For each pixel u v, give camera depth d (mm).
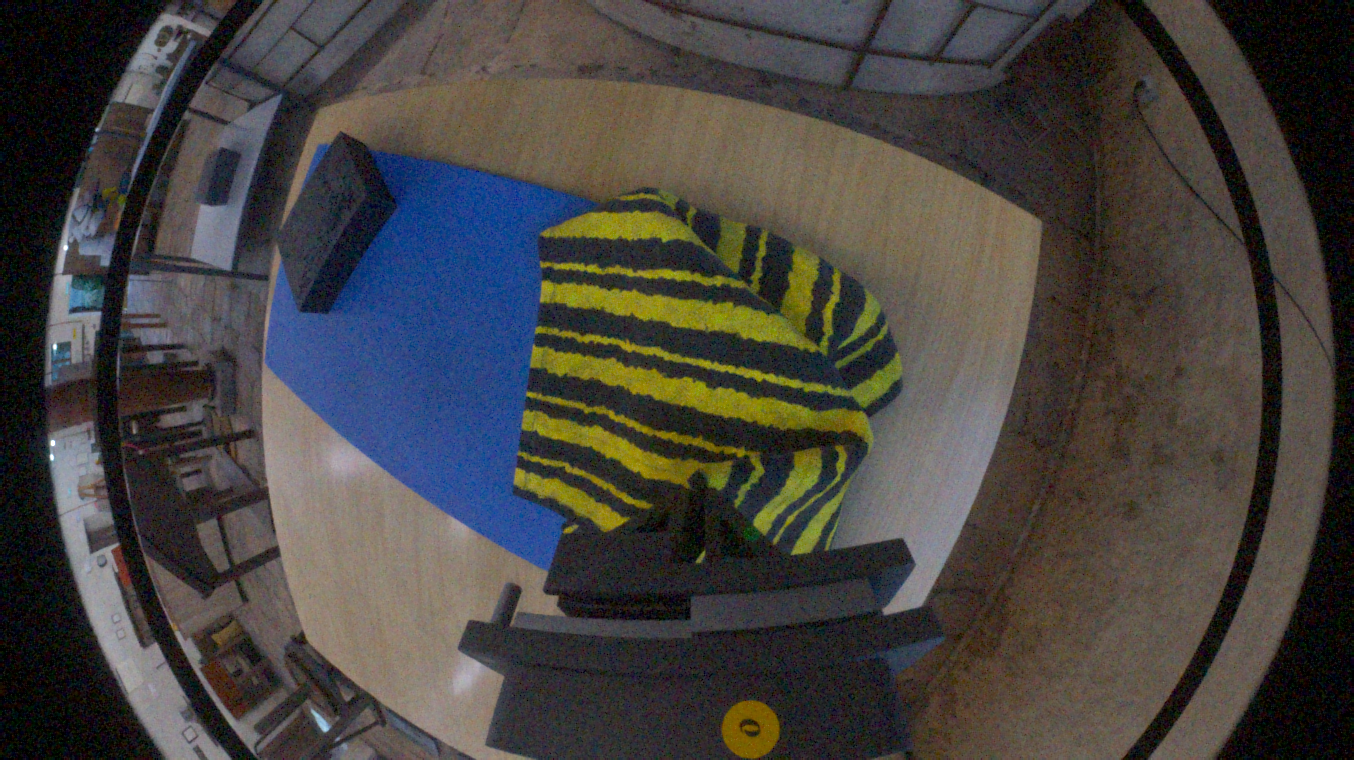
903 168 173
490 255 196
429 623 241
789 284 167
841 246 183
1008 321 177
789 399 157
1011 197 782
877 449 192
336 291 205
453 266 198
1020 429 854
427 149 196
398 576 238
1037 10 349
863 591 61
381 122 197
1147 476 491
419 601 238
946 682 914
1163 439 462
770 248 170
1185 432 394
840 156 176
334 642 273
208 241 835
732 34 708
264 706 1258
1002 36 476
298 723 1513
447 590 232
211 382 1001
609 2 751
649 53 832
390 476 225
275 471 248
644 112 183
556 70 859
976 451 187
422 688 259
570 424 198
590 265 179
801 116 176
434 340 205
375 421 217
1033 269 171
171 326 1294
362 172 175
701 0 618
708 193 186
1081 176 730
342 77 913
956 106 765
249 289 1073
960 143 784
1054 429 840
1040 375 829
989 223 171
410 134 196
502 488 211
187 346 1244
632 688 51
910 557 62
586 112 185
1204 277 339
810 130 176
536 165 191
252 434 1146
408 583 237
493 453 209
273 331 223
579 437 198
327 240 174
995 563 901
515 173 193
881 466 193
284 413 236
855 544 199
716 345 161
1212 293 317
